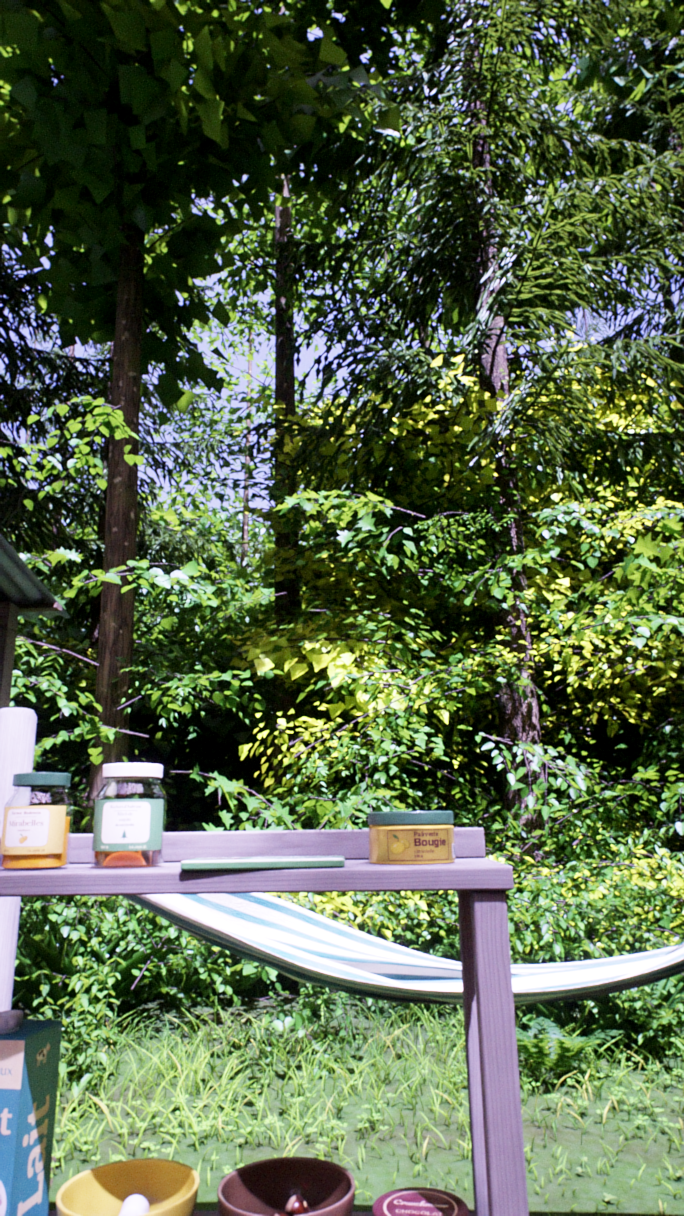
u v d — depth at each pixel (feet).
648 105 36.967
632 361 25.623
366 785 19.992
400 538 24.886
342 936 7.937
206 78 20.089
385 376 27.903
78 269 28.444
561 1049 12.050
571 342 22.458
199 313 27.726
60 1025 2.844
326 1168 2.711
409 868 2.489
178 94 28.048
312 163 37.465
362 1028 15.204
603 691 32.553
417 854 2.639
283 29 37.663
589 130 41.513
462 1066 12.869
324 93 26.059
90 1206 2.644
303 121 25.143
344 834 3.118
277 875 2.503
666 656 30.946
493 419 26.878
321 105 26.797
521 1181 2.265
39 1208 2.660
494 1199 2.257
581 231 22.718
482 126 24.384
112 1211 2.674
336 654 23.886
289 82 24.476
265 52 39.150
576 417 24.647
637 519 27.262
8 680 9.689
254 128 25.160
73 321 31.306
